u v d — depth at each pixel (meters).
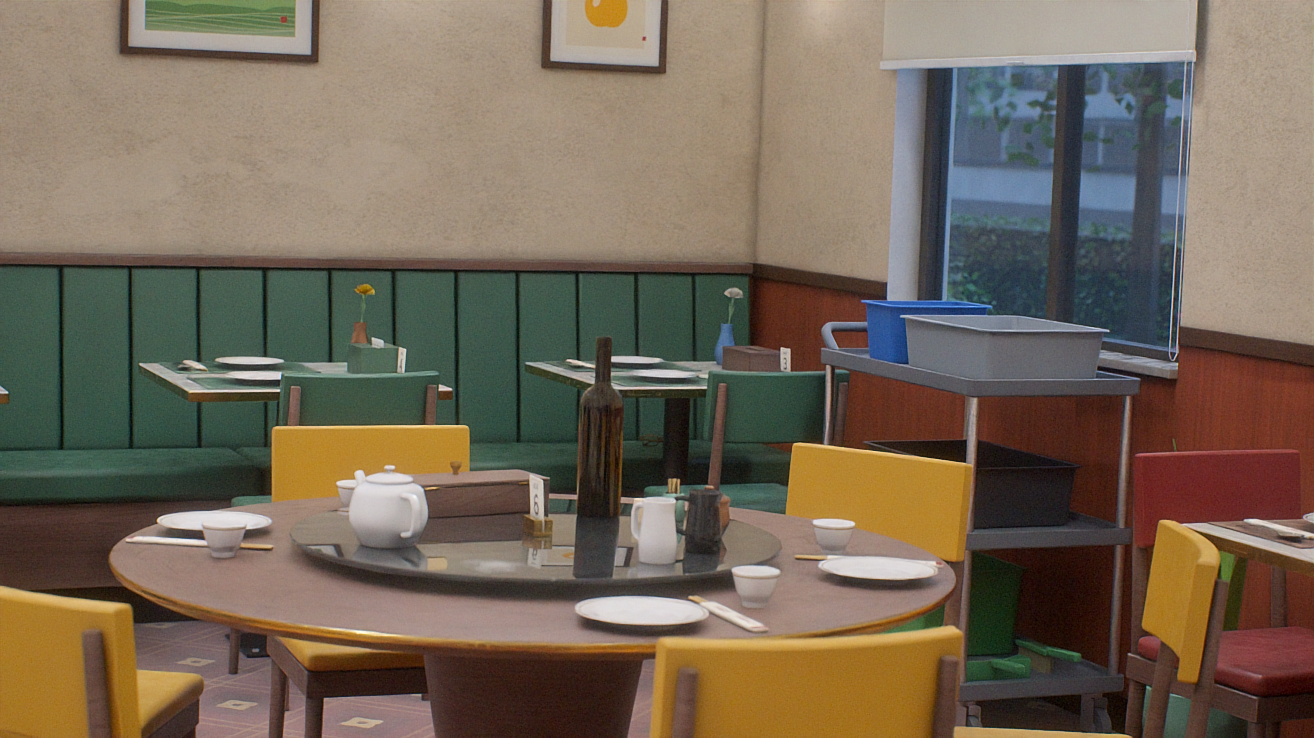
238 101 7.371
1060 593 6.323
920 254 7.223
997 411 6.616
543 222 7.781
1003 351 5.718
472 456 7.301
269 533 4.079
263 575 3.699
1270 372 5.497
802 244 7.736
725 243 8.029
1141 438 5.975
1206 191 5.721
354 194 7.537
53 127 7.171
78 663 3.043
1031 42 6.388
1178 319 5.754
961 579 4.686
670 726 2.939
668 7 7.868
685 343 7.883
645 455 7.464
